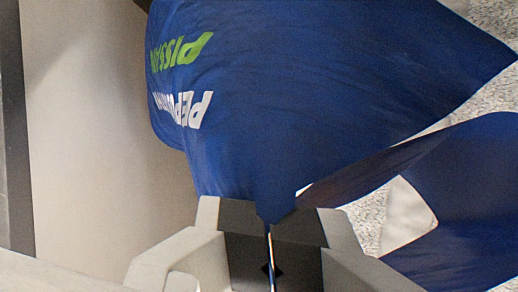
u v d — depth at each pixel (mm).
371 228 194
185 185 519
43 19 243
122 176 318
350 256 59
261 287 72
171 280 62
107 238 272
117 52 360
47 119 226
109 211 283
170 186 449
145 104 414
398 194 188
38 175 208
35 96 219
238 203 81
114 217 289
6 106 189
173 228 429
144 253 71
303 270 66
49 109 230
